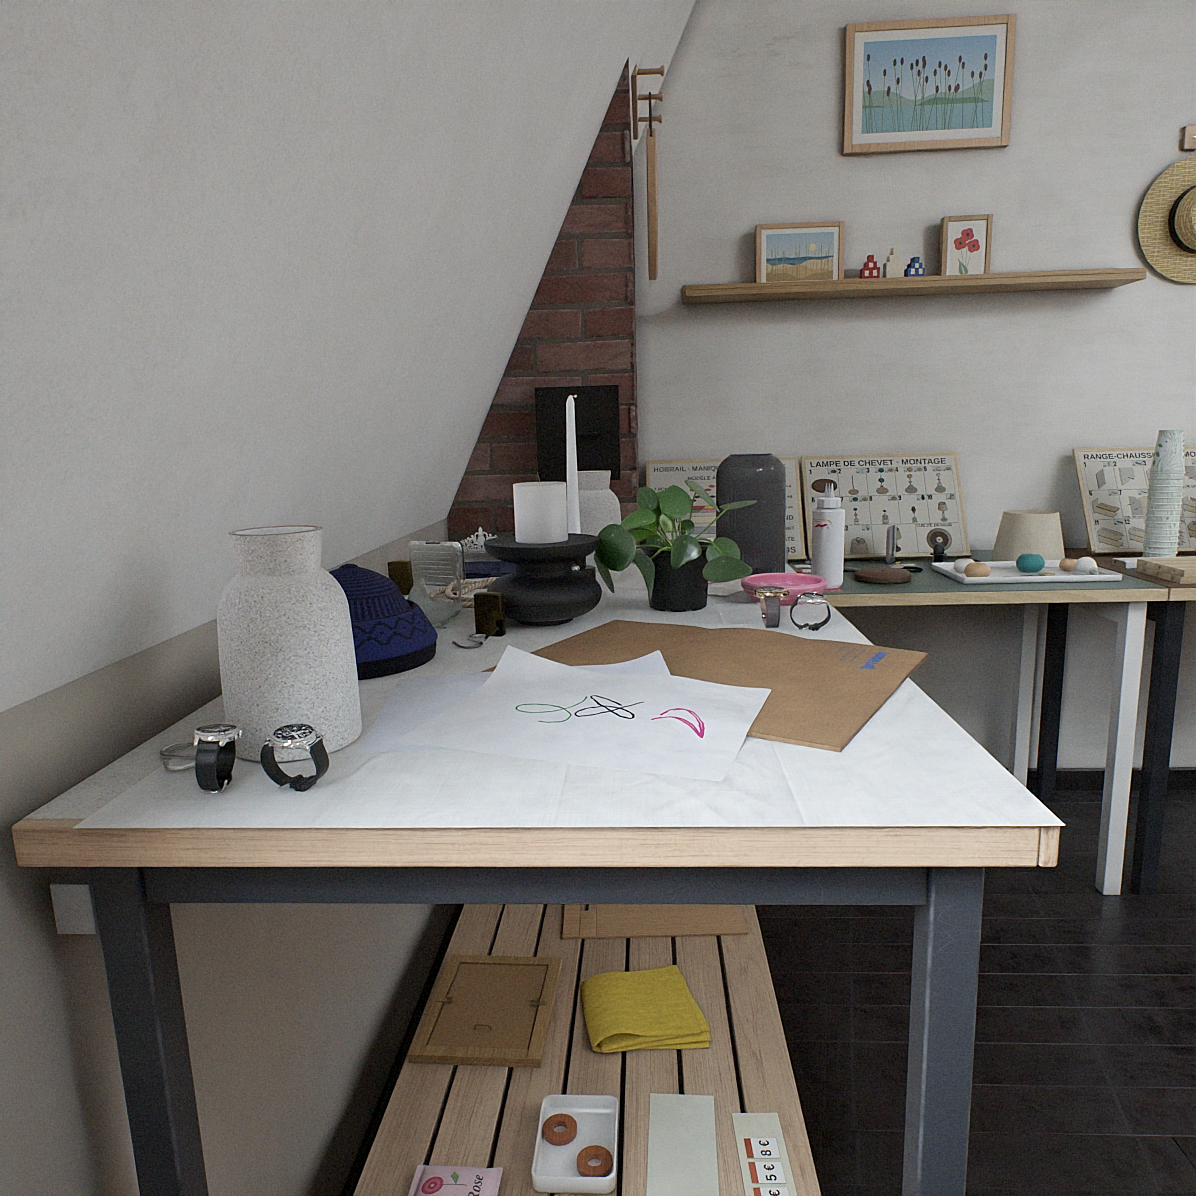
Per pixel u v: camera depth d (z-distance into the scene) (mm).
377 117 783
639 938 1525
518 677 876
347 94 713
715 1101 1151
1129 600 1903
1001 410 2476
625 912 1600
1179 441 2188
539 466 1879
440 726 757
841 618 1138
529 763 669
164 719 808
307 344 843
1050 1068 1529
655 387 2516
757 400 2508
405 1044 1538
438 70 871
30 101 418
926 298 2430
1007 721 2649
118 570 679
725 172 2396
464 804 598
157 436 652
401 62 784
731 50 2337
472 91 988
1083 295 2406
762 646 970
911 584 2020
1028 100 2321
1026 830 548
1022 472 2506
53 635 629
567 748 696
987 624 2595
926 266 2414
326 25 639
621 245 1831
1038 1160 1341
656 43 2012
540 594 1095
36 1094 633
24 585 572
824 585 1233
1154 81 2296
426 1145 1093
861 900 604
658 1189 1018
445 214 1077
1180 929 1931
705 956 1468
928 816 559
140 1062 654
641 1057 1235
